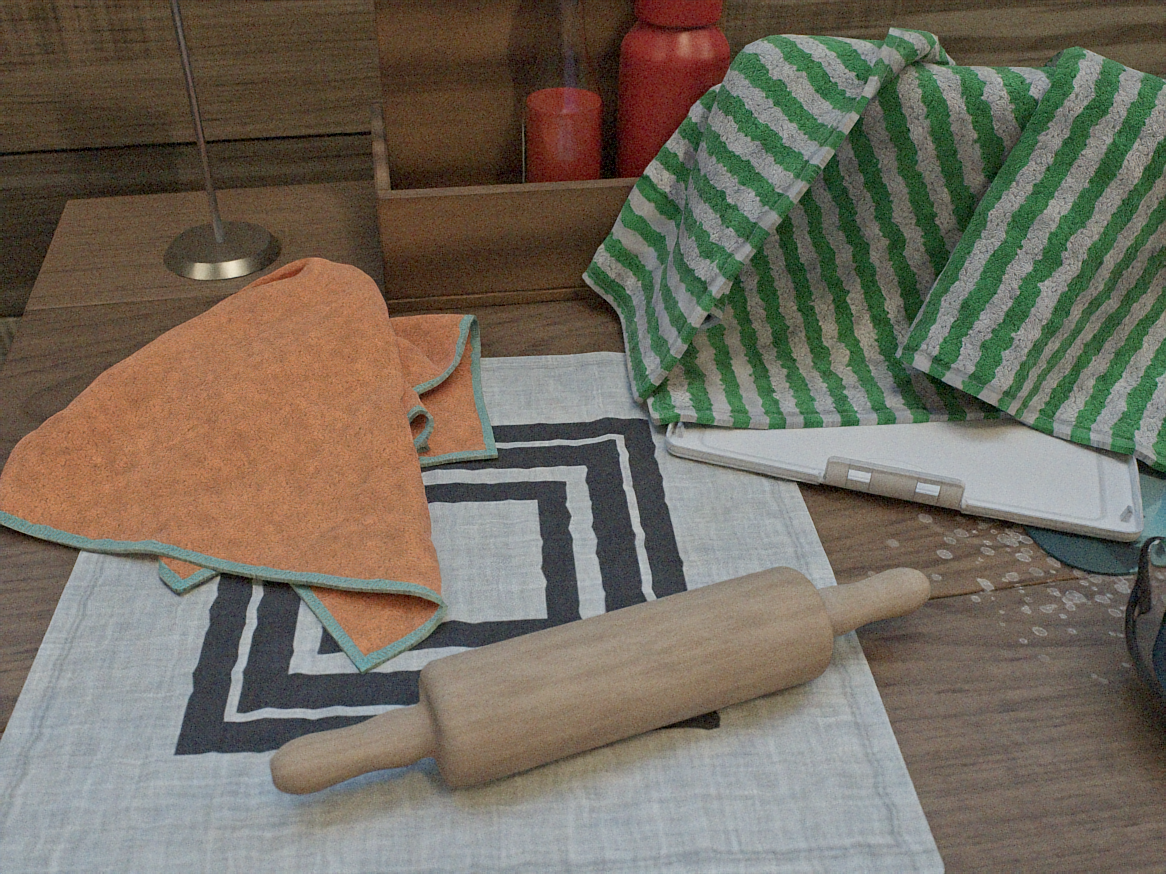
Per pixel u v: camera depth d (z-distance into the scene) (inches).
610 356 22.31
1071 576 17.42
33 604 16.53
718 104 20.44
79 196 31.45
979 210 19.51
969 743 14.70
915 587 15.48
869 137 19.99
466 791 13.91
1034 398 20.19
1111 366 20.26
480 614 16.44
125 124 30.41
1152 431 19.55
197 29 29.32
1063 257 19.03
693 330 19.83
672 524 18.14
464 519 18.17
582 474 19.24
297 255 25.95
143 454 18.60
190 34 29.36
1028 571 17.46
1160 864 13.28
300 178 32.45
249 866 13.00
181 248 25.47
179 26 22.72
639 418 20.60
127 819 13.51
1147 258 19.47
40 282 24.68
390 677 15.43
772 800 13.88
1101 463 19.51
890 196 20.57
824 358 21.95
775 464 19.39
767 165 19.46
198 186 31.97
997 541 18.03
